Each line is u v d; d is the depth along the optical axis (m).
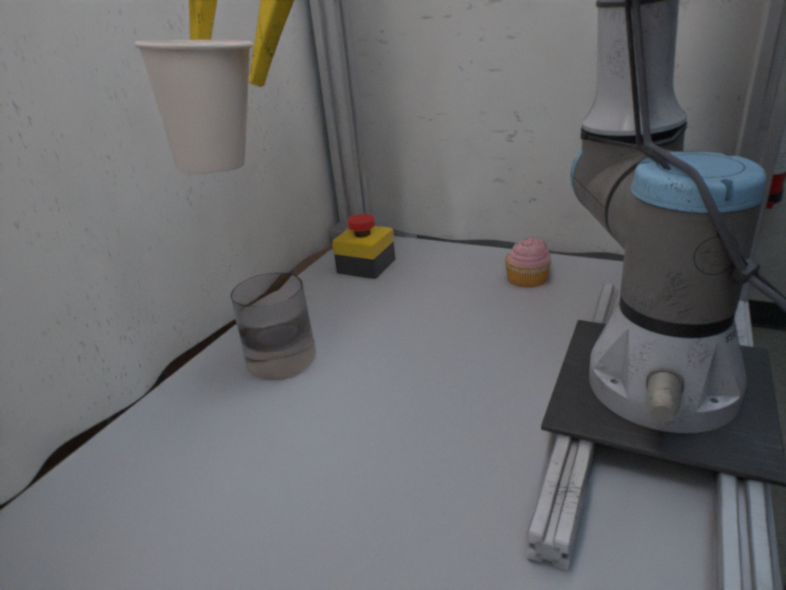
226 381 0.644
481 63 0.805
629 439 0.469
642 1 0.451
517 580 0.407
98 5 0.538
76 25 0.526
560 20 0.728
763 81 0.626
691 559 0.411
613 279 0.781
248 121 0.754
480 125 0.846
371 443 0.539
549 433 0.533
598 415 0.497
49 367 0.545
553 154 0.809
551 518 0.421
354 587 0.412
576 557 0.419
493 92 0.818
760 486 0.425
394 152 0.924
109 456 0.551
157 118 0.613
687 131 0.717
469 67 0.811
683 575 0.401
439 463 0.511
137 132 0.596
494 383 0.604
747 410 0.488
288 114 0.824
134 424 0.590
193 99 0.393
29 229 0.502
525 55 0.773
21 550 0.463
